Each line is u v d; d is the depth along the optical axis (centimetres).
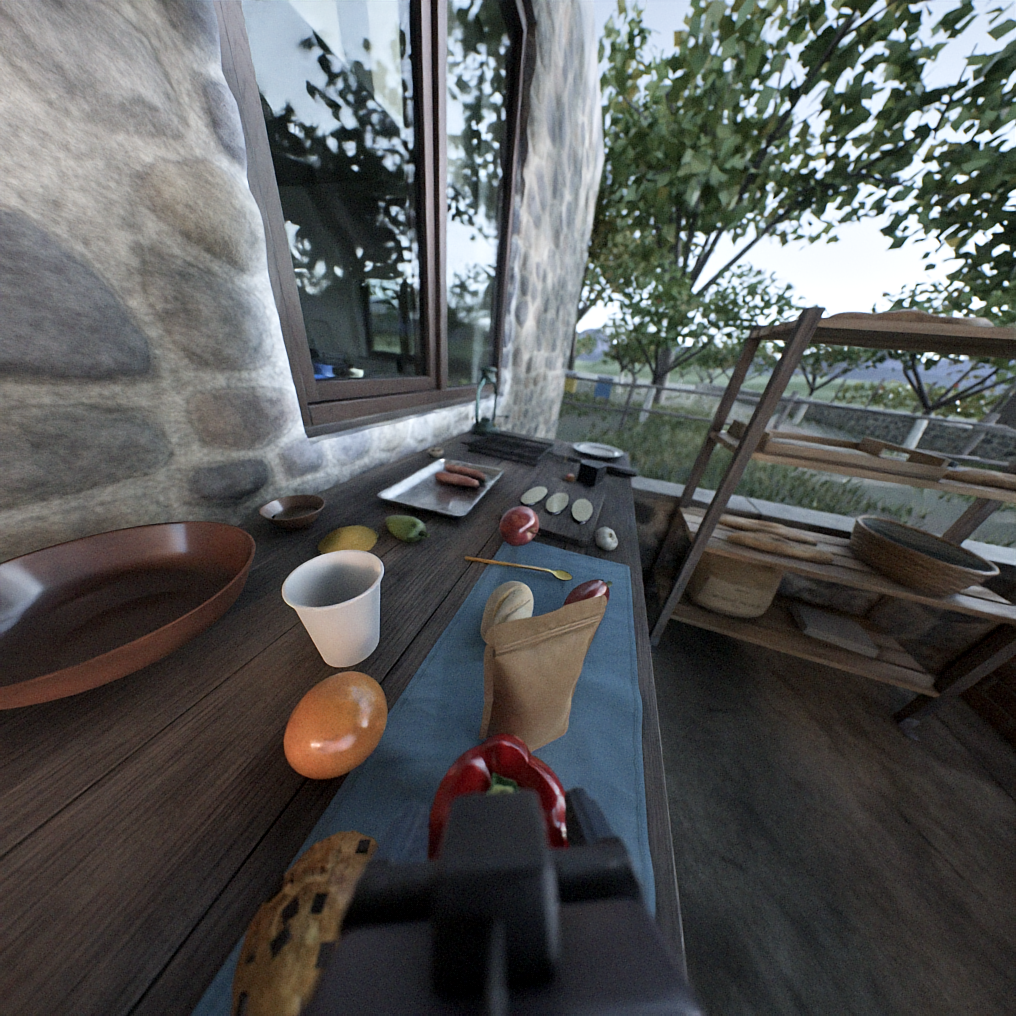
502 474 83.3
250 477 58.3
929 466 77.8
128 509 43.9
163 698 27.7
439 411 122.7
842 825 81.1
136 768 23.2
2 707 22.2
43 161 32.4
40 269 32.9
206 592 36.7
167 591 36.5
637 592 47.4
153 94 37.2
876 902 69.3
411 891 9.4
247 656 32.0
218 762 24.0
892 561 94.6
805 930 64.8
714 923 64.4
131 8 35.1
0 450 33.5
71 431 37.6
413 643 35.4
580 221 263.9
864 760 96.1
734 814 81.0
